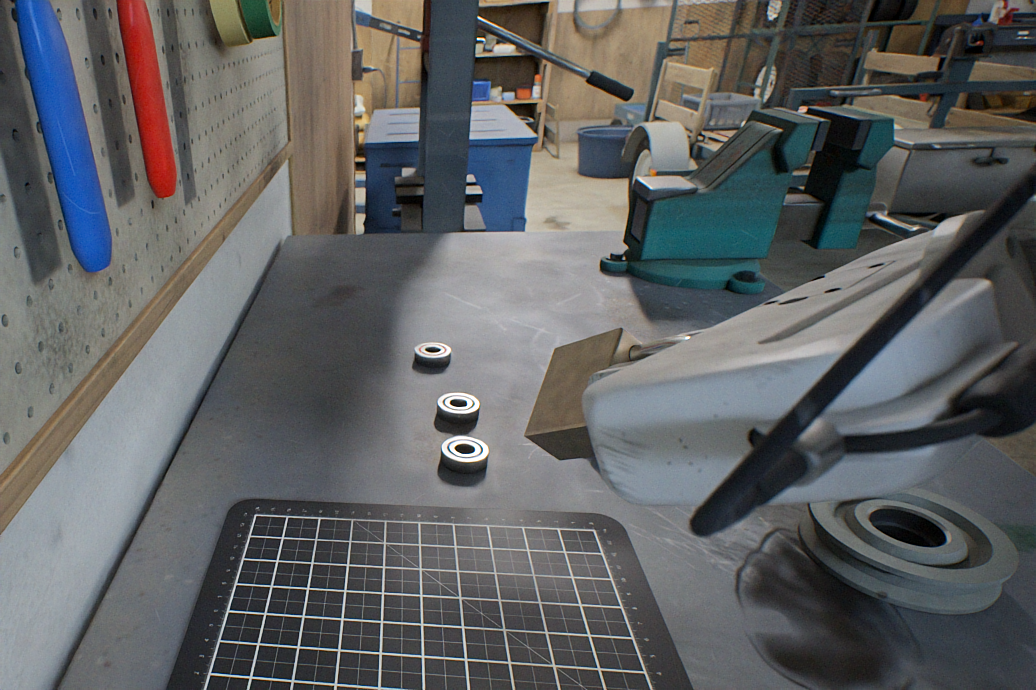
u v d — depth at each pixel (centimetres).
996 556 42.3
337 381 73.5
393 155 210.0
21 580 39.6
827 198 88.0
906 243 26.8
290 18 124.1
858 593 43.8
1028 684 37.5
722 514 12.0
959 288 16.5
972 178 267.2
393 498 55.4
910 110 386.5
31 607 40.7
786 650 40.4
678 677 38.9
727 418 16.3
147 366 59.1
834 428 13.9
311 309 91.7
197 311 73.6
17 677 39.3
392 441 62.7
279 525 52.8
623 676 39.2
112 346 45.2
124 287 47.3
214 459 61.9
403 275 101.3
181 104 58.5
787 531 49.2
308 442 63.4
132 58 41.3
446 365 75.2
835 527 45.4
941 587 41.8
